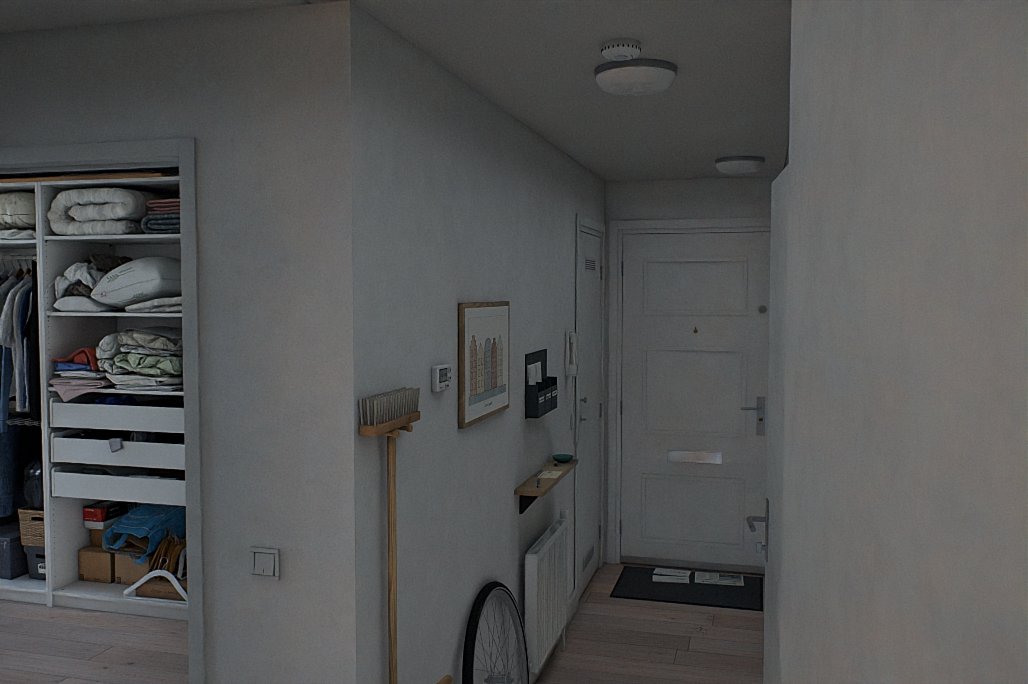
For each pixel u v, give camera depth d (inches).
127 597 189.67
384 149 91.87
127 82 90.70
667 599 198.74
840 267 27.28
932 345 17.31
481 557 126.58
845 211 26.56
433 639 108.16
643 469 222.87
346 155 84.63
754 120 142.25
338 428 86.36
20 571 204.04
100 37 91.29
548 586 152.49
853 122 25.48
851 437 25.26
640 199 219.58
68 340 197.68
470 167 119.07
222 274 88.91
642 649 171.56
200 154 88.87
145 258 188.83
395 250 95.05
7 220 193.91
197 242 89.39
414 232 100.18
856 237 24.87
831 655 28.09
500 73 111.75
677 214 217.36
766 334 213.22
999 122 13.81
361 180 86.71
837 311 27.71
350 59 84.01
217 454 90.14
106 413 188.16
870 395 22.83
